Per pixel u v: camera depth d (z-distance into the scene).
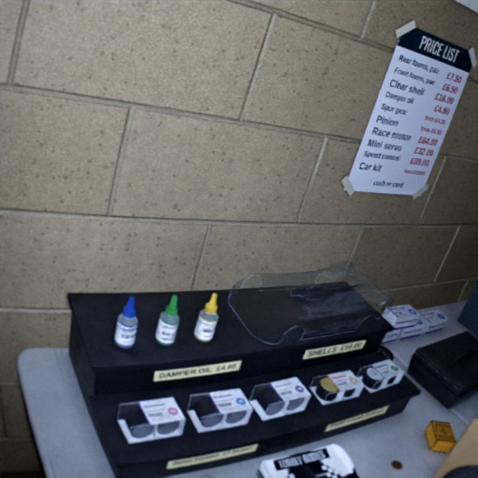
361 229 1.347
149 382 0.773
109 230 0.928
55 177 0.825
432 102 1.291
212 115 0.960
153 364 0.754
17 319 0.875
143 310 0.871
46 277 0.884
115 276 0.975
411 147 1.315
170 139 0.928
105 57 0.796
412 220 1.455
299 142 1.104
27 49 0.714
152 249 1.001
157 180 0.946
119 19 0.784
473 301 1.513
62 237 0.875
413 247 1.517
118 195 0.911
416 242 1.515
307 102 1.072
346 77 1.103
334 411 0.890
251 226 1.125
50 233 0.858
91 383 0.729
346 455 0.789
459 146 1.441
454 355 1.193
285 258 1.226
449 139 1.400
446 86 1.297
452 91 1.319
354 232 1.330
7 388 0.911
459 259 1.715
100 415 0.682
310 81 1.054
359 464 0.858
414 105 1.257
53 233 0.861
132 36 0.809
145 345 0.785
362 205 1.304
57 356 0.847
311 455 0.775
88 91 0.802
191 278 1.088
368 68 1.128
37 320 0.904
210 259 1.097
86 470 0.631
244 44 0.935
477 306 1.498
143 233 0.974
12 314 0.865
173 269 1.051
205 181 1.009
